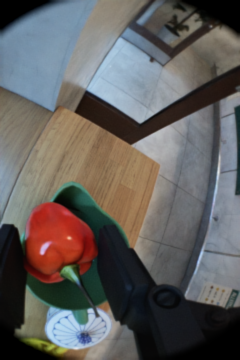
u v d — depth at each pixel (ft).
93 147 1.069
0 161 0.795
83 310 0.386
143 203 1.189
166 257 4.633
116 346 3.433
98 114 3.492
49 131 0.949
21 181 0.845
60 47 0.489
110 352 3.291
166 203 4.827
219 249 4.302
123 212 1.110
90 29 0.459
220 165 5.749
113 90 4.481
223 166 5.591
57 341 0.552
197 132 6.051
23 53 0.530
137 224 1.147
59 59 0.555
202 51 7.723
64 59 0.552
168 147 5.139
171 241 4.778
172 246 4.783
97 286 0.504
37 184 0.887
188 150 5.600
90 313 0.675
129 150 1.189
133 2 0.585
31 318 0.706
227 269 3.667
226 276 3.560
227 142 5.776
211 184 5.855
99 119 3.660
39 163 0.905
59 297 0.420
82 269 0.243
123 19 0.825
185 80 6.383
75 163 1.004
